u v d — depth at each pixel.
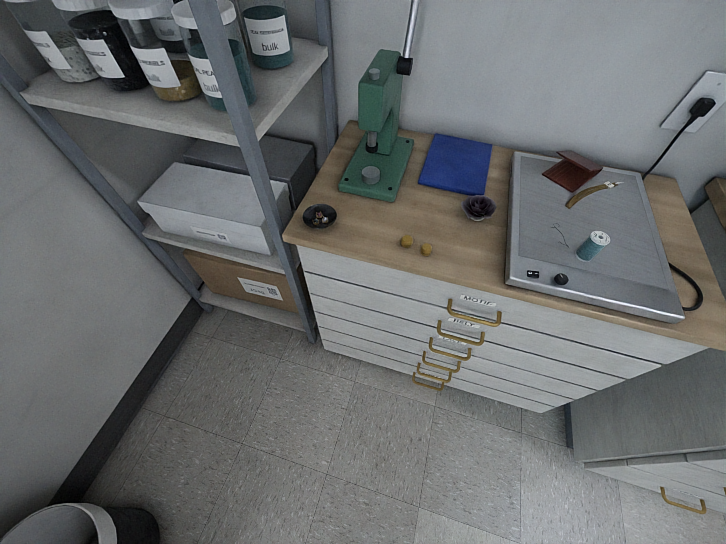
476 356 0.851
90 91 0.595
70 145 0.691
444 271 0.592
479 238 0.639
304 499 0.988
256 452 1.058
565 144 0.785
